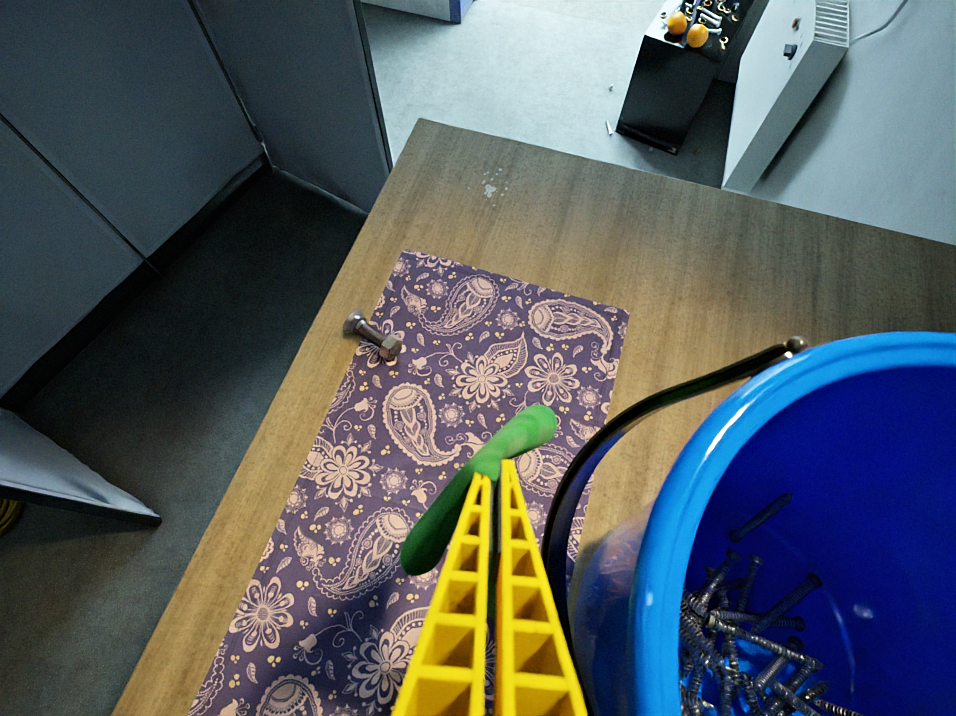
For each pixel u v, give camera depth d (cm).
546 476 44.2
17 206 111.3
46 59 103.4
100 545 122.5
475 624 11.7
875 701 35.6
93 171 121.7
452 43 203.8
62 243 123.3
